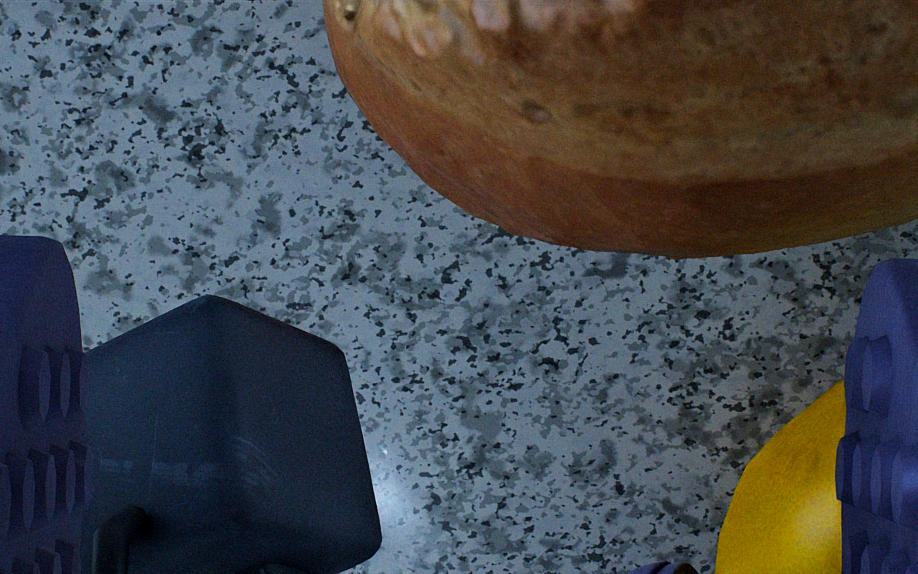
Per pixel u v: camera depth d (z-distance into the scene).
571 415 0.418
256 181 0.404
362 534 0.249
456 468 0.425
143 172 0.405
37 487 0.092
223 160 0.403
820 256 0.401
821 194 0.314
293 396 0.247
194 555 0.240
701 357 0.411
